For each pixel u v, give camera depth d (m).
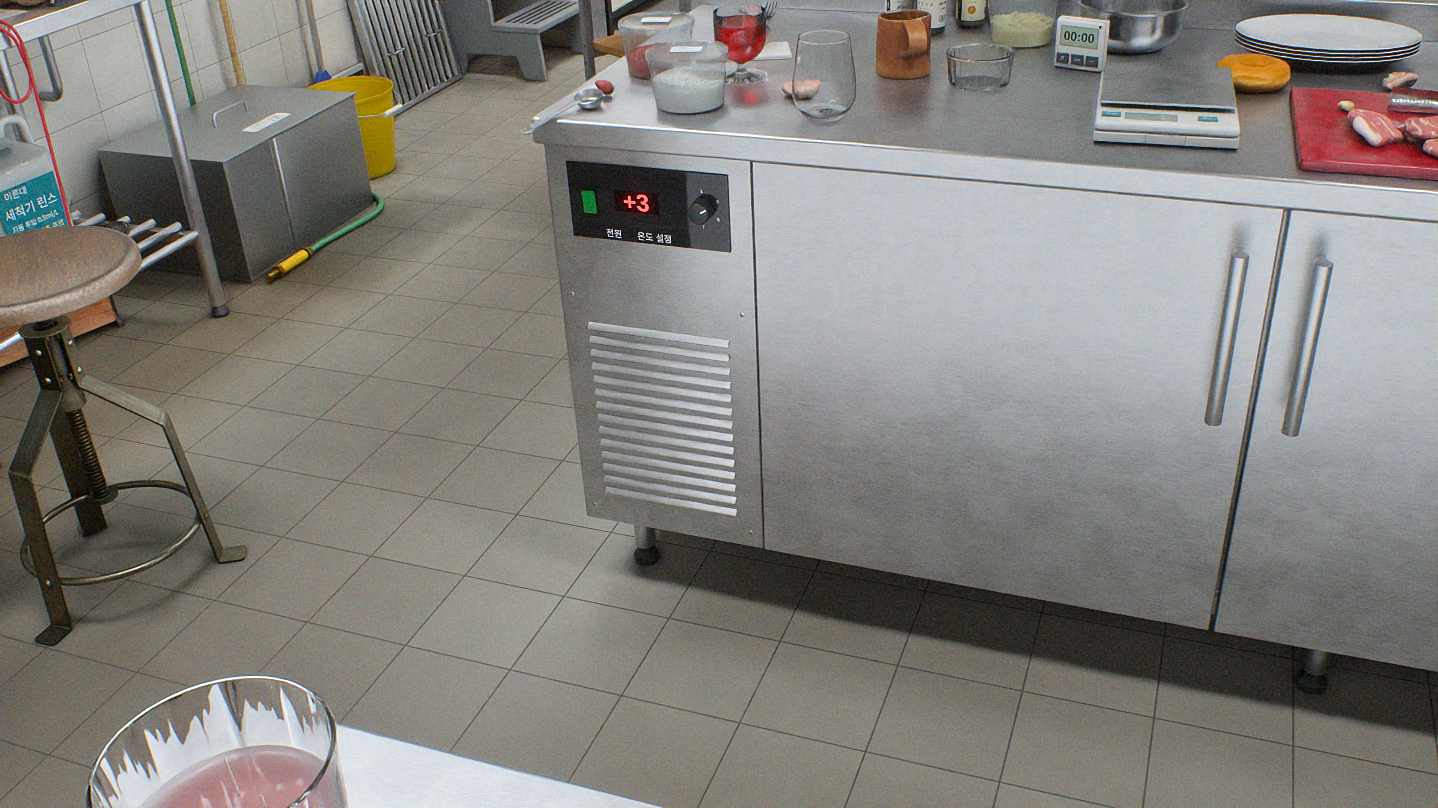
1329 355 1.681
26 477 2.160
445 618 2.279
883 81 1.983
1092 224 1.707
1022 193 1.720
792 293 1.914
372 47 4.655
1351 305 1.640
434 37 5.004
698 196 1.896
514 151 4.377
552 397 2.933
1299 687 2.036
